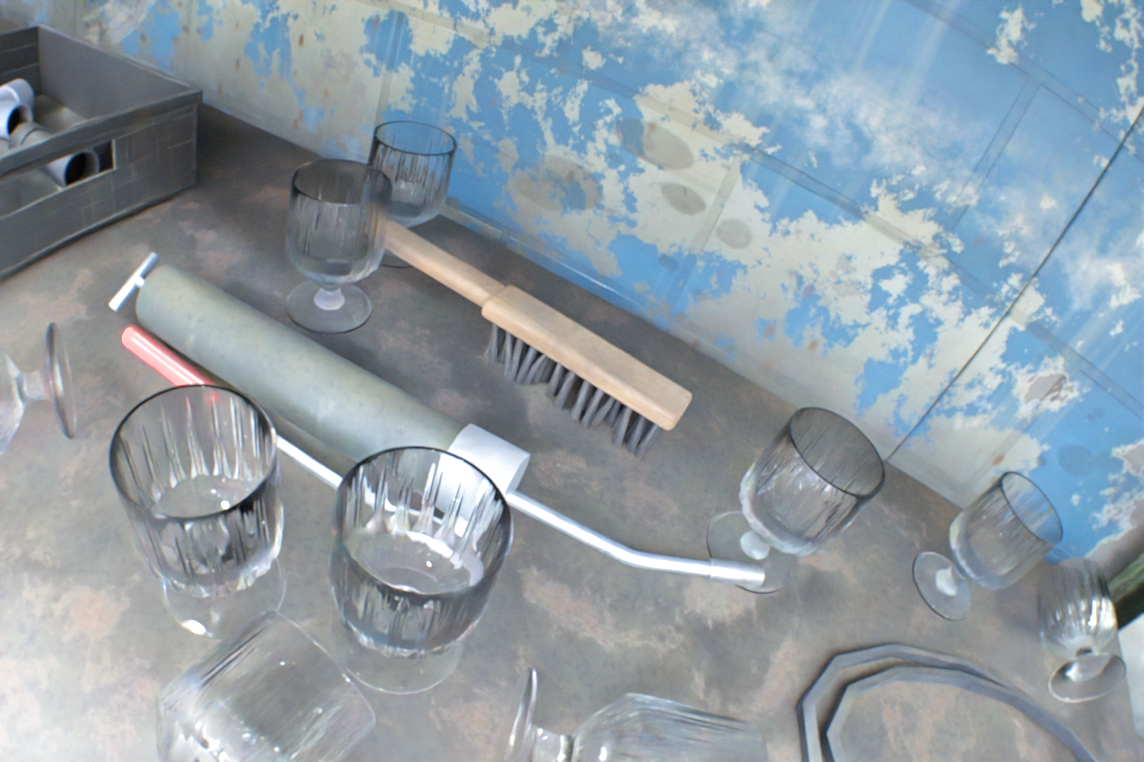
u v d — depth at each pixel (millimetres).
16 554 275
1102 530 557
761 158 543
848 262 558
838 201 533
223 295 410
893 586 481
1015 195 452
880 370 599
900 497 573
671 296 660
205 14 701
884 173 500
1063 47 367
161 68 787
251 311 407
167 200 558
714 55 509
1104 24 338
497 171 665
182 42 743
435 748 295
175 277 404
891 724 378
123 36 785
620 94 565
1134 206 399
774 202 560
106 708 243
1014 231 468
